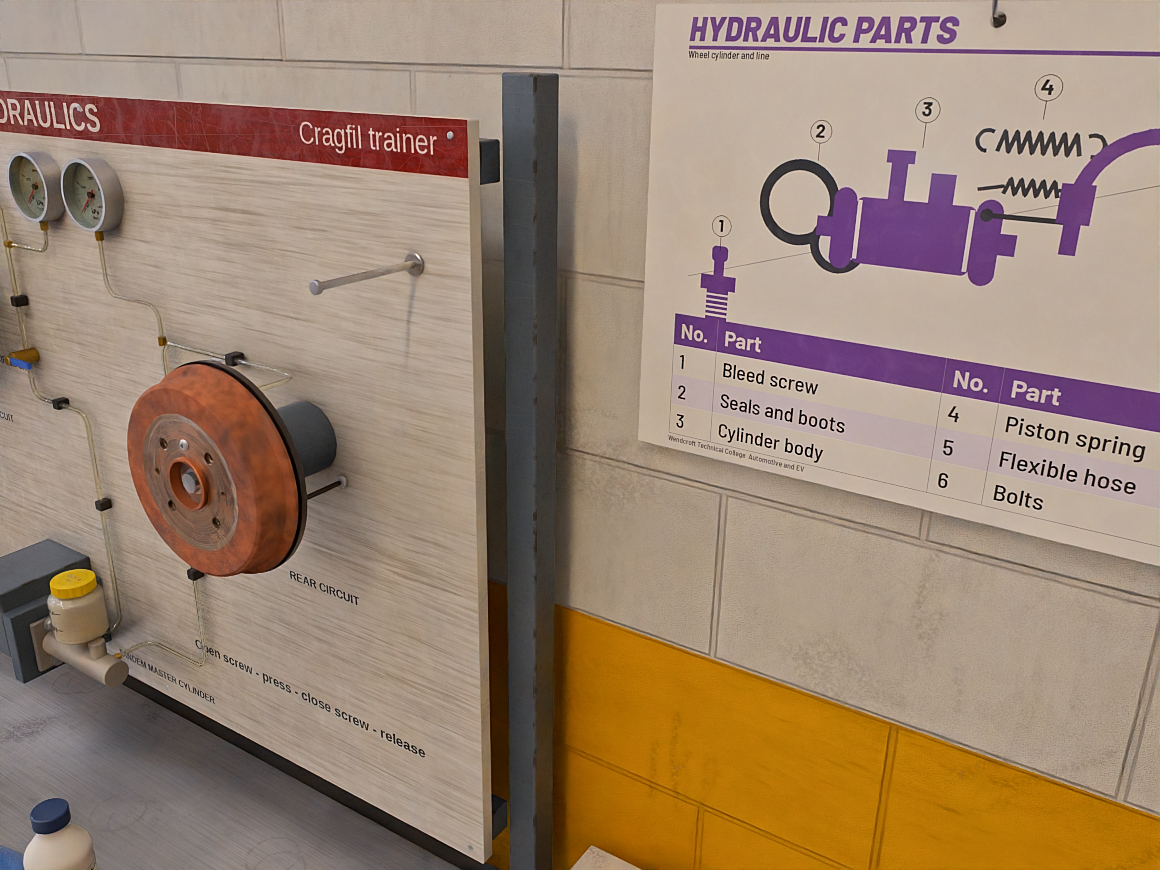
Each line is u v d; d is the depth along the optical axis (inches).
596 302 41.12
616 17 37.02
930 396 34.15
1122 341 30.47
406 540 43.97
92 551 59.51
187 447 39.63
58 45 55.66
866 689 39.43
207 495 39.86
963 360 33.21
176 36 50.24
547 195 38.11
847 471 36.60
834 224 34.28
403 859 52.37
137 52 52.20
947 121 31.40
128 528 56.51
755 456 38.50
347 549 46.39
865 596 38.29
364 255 40.40
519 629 44.56
